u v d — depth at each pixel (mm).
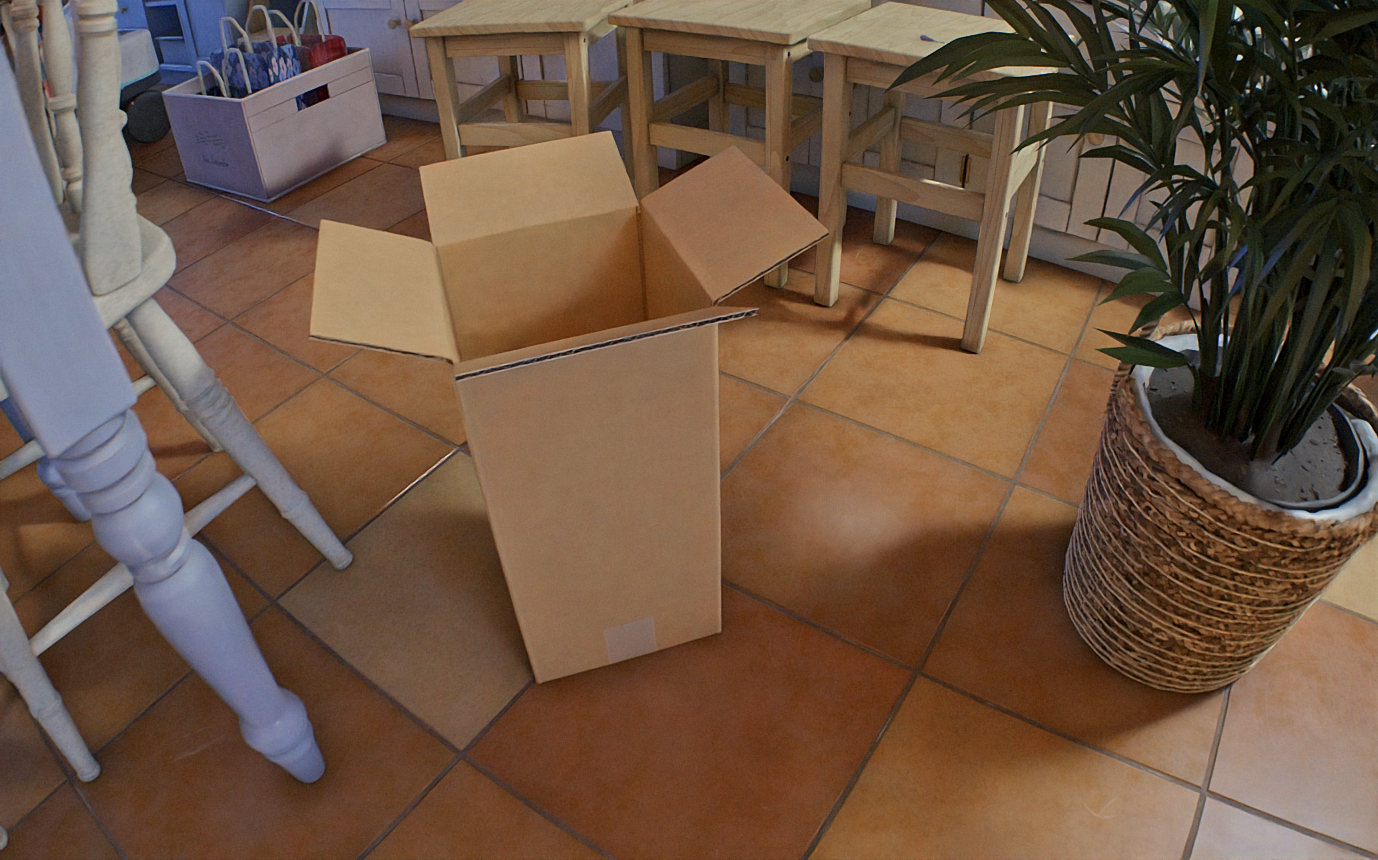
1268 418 634
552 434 651
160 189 2046
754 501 1037
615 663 856
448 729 794
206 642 569
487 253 757
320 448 1143
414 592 936
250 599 925
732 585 936
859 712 796
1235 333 639
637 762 764
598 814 721
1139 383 732
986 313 1217
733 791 736
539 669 821
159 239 696
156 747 755
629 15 1252
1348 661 765
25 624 875
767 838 696
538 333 826
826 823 706
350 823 706
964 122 1410
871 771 743
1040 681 806
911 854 672
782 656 856
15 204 358
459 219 751
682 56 1717
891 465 1077
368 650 870
